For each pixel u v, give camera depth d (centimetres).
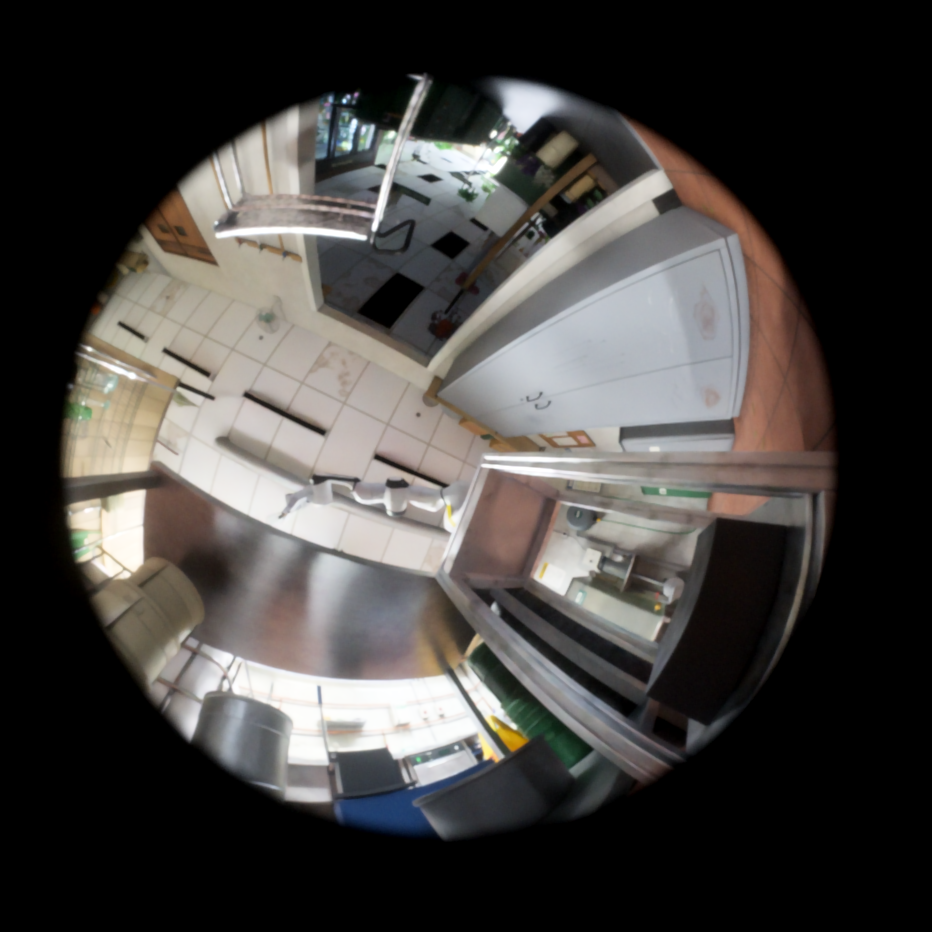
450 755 52.0
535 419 133.4
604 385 72.3
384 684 153.9
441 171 240.9
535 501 62.9
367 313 210.9
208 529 25.9
